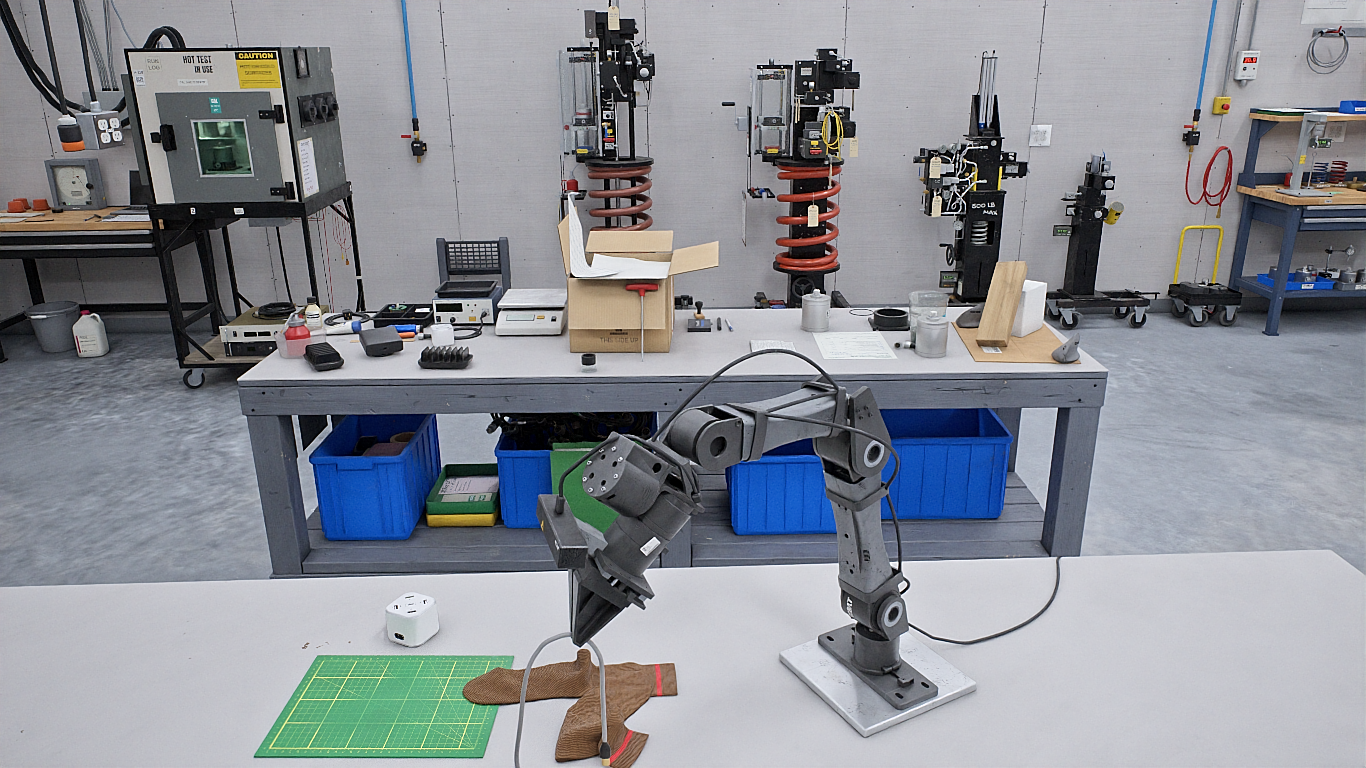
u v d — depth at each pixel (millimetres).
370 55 5831
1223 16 5955
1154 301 6536
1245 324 6285
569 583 1084
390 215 6148
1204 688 1377
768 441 1105
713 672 1422
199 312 5968
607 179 5764
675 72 5933
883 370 2728
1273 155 6249
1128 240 6395
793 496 2993
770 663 1442
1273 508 3816
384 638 1512
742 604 1594
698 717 1328
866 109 6051
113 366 5660
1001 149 6166
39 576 3405
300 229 6154
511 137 6021
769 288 6404
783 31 5880
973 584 1647
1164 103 6113
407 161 6043
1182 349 5788
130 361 5748
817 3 5836
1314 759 1240
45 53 5755
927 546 2964
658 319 2822
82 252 5550
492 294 3213
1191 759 1242
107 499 3984
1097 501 3887
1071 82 6048
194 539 3653
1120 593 1616
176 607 1601
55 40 5734
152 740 1293
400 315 3258
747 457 1092
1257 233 6415
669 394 2730
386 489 2967
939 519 3132
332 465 2940
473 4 5761
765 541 3003
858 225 6289
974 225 5947
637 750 1261
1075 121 6128
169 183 4890
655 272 3001
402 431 3371
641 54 5532
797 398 1167
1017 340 2978
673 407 2743
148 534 3693
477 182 6103
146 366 5654
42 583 3360
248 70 4729
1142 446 4410
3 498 4002
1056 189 6265
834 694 1350
